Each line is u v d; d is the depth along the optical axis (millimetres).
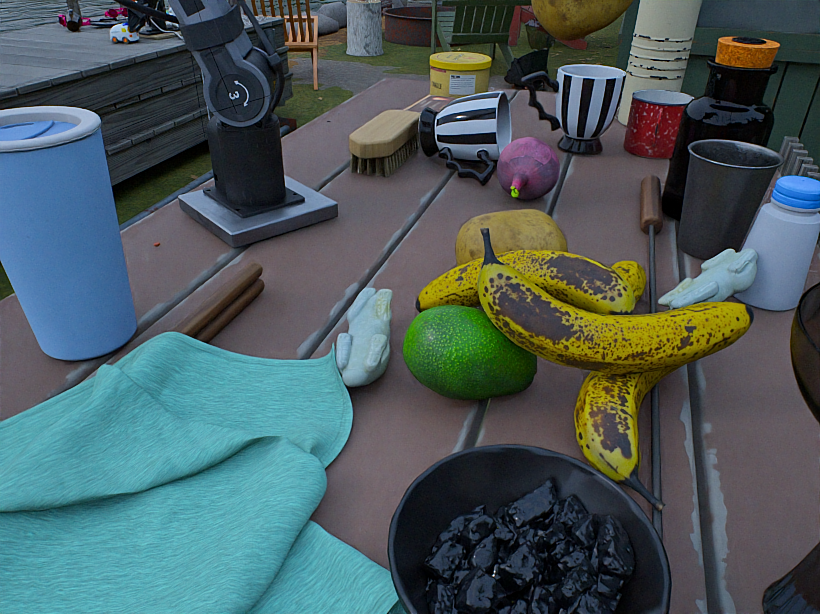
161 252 622
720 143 625
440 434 409
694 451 433
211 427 389
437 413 426
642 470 387
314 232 669
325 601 302
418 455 393
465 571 284
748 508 363
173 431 389
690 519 355
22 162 373
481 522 291
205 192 697
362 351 434
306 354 490
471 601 259
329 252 630
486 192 776
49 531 331
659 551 273
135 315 494
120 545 328
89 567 316
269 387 440
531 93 870
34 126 419
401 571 267
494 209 730
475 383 401
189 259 610
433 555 282
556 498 318
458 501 318
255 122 608
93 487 337
